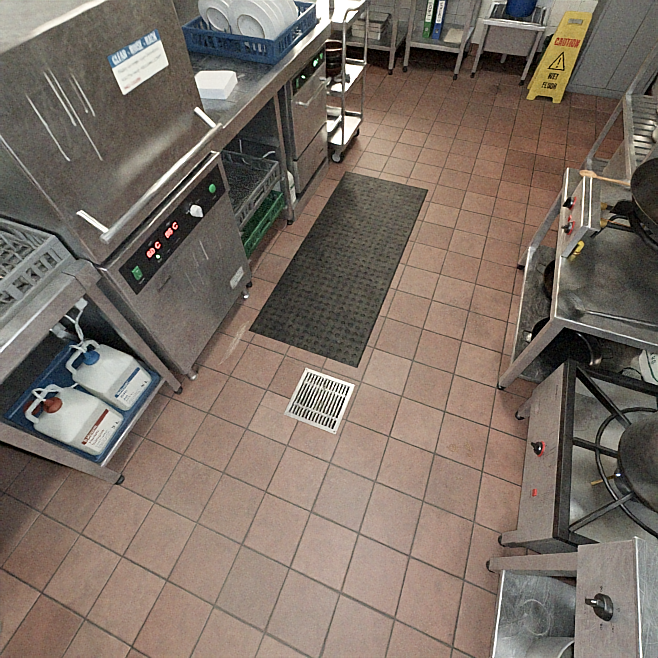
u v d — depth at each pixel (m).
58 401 1.269
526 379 1.634
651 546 0.678
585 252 1.415
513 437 1.656
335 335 1.956
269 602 1.346
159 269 1.294
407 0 3.582
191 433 1.690
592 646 0.720
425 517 1.487
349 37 3.501
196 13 2.009
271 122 1.877
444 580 1.374
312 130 2.273
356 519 1.488
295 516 1.498
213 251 1.589
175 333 1.514
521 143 2.892
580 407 1.393
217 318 1.793
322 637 1.290
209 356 1.906
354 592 1.359
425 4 3.499
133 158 1.070
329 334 1.960
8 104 0.752
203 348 1.934
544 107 3.178
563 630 1.150
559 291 1.315
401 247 2.296
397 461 1.607
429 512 1.497
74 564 1.421
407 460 1.609
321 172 2.615
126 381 1.457
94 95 0.910
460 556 1.413
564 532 1.025
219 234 1.592
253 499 1.535
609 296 1.300
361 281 2.153
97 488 1.568
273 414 1.732
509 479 1.560
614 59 3.030
